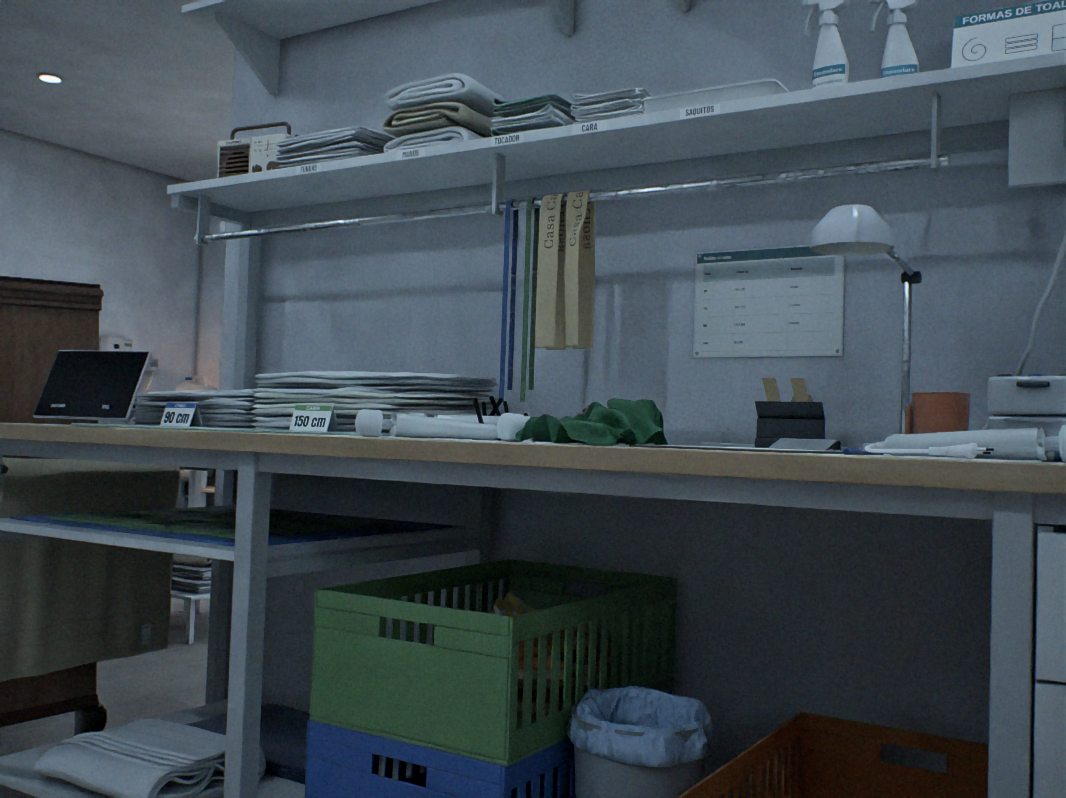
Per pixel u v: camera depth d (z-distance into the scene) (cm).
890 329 191.0
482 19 244.1
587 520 222.5
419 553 209.1
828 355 196.5
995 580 110.9
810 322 198.6
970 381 183.2
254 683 171.4
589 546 221.9
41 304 243.7
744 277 206.1
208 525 205.1
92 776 191.3
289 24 268.5
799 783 187.6
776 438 180.7
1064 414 148.2
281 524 212.4
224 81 503.6
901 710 186.6
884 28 194.3
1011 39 168.1
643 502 215.7
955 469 110.8
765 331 203.2
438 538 220.8
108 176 660.7
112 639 250.3
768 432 182.1
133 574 254.7
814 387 197.9
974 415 182.6
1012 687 109.5
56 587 237.9
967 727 180.6
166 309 699.7
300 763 210.4
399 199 247.2
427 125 217.0
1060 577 107.8
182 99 533.8
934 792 176.3
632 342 218.9
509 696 152.6
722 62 211.3
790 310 200.8
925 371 187.3
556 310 202.5
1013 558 110.1
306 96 273.3
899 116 176.5
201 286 721.8
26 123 586.7
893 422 189.8
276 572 175.7
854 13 197.4
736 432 205.7
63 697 248.9
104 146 630.2
